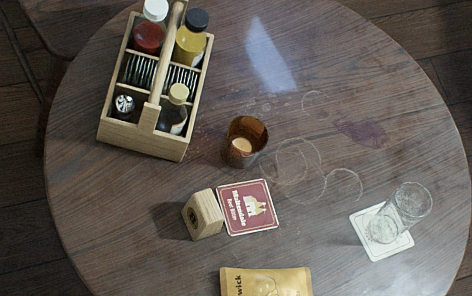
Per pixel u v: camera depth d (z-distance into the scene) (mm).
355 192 1709
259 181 1669
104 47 1713
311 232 1655
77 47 2026
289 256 1626
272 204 1656
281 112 1744
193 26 1560
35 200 2339
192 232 1590
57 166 1595
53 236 2311
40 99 2271
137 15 1658
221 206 1632
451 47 2846
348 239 1666
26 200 2333
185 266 1574
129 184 1612
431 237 1707
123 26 1741
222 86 1737
